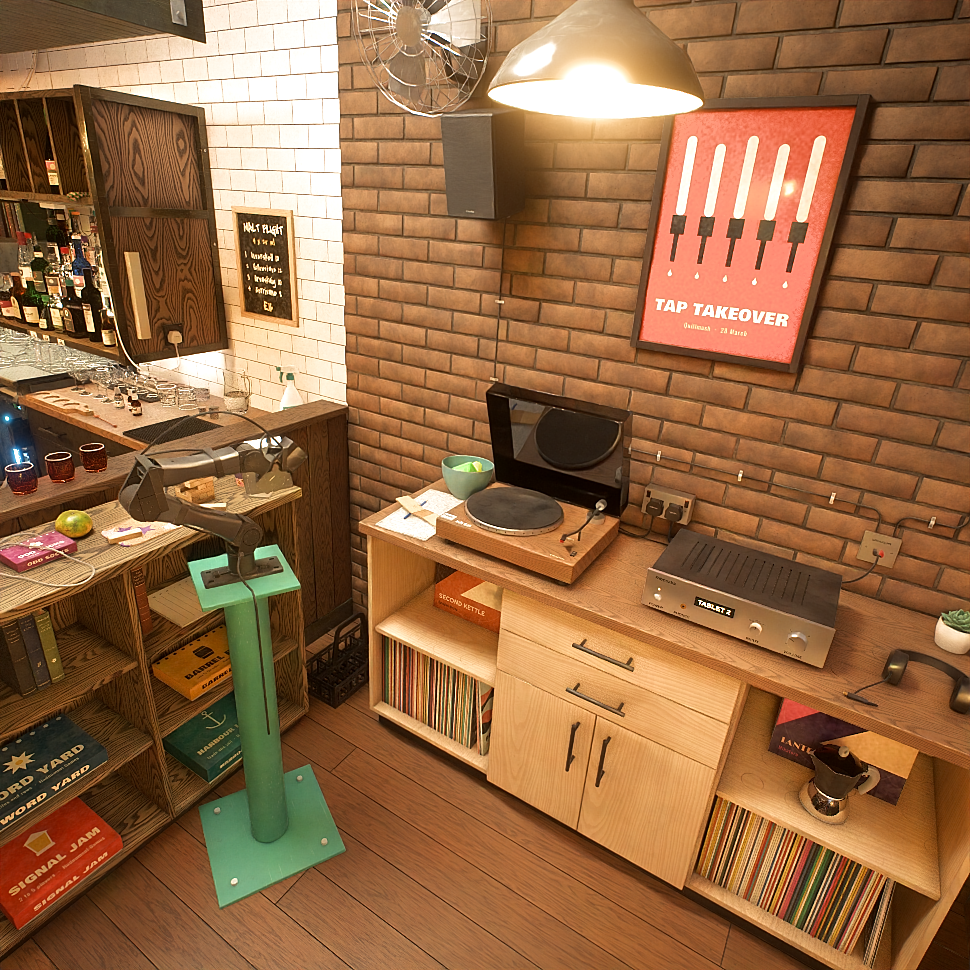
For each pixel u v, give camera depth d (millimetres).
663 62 772
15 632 1452
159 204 2496
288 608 2166
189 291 2669
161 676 1963
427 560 2374
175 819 1972
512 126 1719
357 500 2752
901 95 1391
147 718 1745
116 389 2754
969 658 1521
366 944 1682
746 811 1645
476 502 1921
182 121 2488
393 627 2184
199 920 1713
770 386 1719
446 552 1838
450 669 2087
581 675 1719
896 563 1688
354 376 2533
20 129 2399
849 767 1518
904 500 1636
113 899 1749
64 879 1641
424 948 1682
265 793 1836
